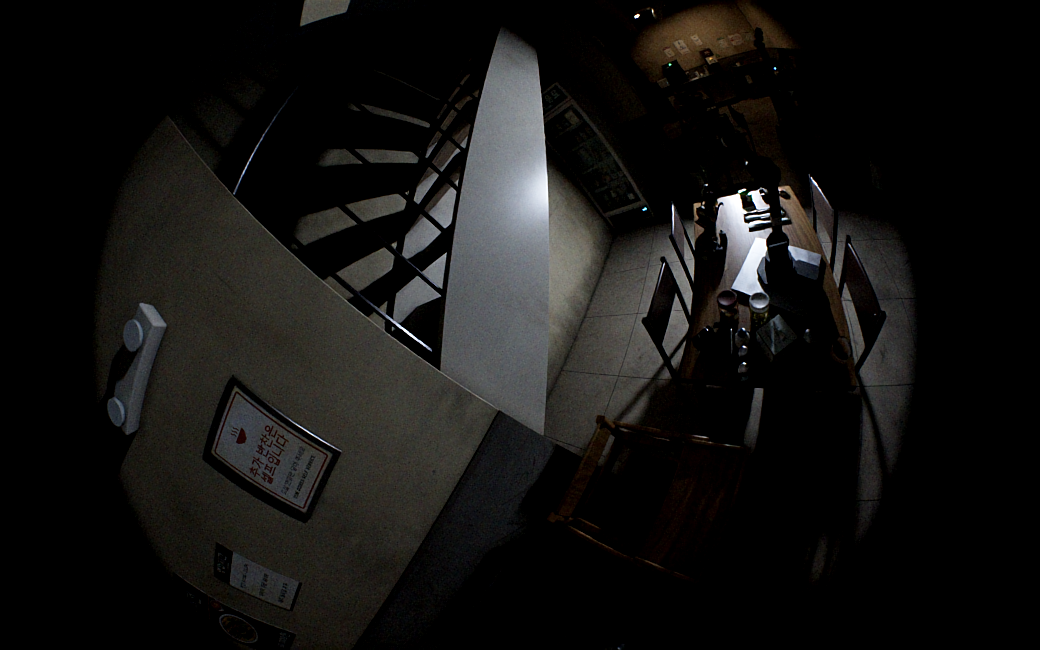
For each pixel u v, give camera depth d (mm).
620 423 814
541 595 895
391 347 594
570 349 2366
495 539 744
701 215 938
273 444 392
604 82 1712
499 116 849
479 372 784
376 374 570
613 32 2517
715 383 652
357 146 1253
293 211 1063
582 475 706
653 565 414
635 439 758
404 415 605
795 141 907
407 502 586
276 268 421
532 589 855
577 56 1541
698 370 717
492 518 741
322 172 1140
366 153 1299
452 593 621
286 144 940
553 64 1626
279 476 387
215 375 317
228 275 340
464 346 757
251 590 203
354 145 1239
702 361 722
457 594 632
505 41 893
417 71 1423
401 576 531
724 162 598
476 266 784
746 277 697
